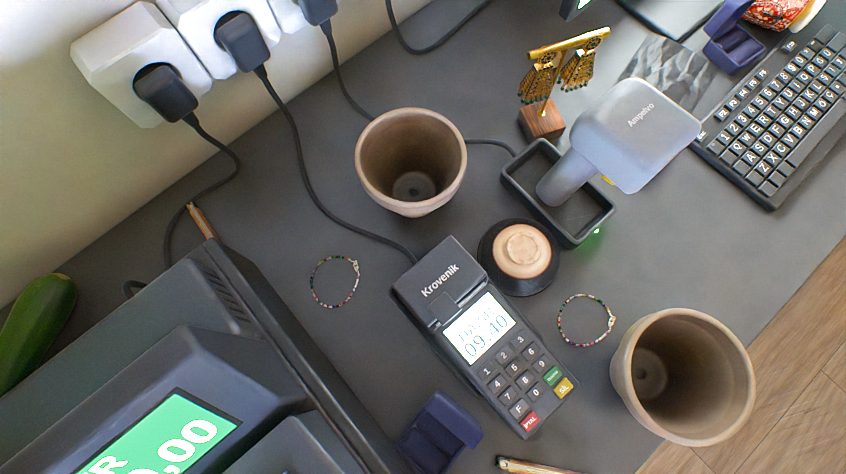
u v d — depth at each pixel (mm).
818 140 520
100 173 462
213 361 254
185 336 247
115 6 354
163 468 266
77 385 321
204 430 271
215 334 281
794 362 1308
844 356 1309
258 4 394
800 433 1247
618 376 380
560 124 530
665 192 523
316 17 422
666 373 452
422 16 614
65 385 322
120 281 505
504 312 432
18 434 312
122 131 444
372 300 491
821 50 565
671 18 589
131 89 371
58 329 468
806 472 1216
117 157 462
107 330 334
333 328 483
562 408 452
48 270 510
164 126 475
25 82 349
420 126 469
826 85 545
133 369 242
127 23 354
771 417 1263
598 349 469
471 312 430
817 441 1239
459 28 601
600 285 491
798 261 493
